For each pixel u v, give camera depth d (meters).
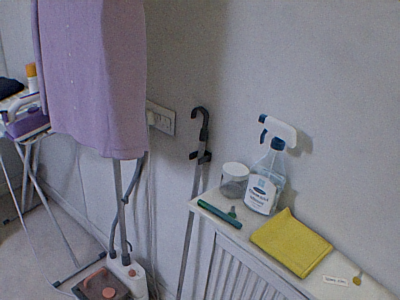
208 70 0.710
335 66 0.483
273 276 0.863
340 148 0.592
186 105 0.842
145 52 0.588
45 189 2.181
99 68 0.649
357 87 0.479
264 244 0.723
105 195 1.554
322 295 0.668
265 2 0.481
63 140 1.558
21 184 2.262
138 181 1.265
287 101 0.616
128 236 1.618
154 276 1.650
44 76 0.813
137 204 1.375
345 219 0.686
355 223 0.670
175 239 1.308
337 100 0.529
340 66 0.475
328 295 0.669
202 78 0.740
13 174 2.167
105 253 1.851
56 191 2.069
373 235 0.648
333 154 0.614
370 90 0.462
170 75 0.807
